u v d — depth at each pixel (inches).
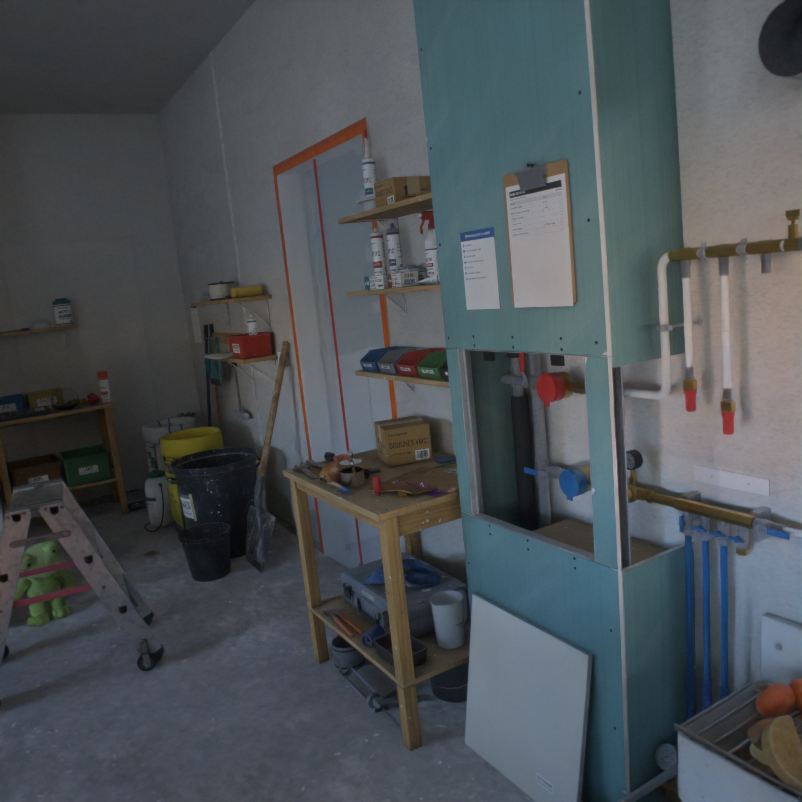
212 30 153.10
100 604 143.41
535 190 66.39
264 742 93.56
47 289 205.88
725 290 57.80
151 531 186.74
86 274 210.87
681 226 65.96
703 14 60.15
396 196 95.54
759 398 62.42
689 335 61.62
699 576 71.45
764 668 65.13
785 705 57.93
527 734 78.85
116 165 211.99
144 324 220.80
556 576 73.92
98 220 211.04
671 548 70.37
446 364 92.87
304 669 111.17
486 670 85.22
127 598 113.95
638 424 75.04
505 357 88.13
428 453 104.66
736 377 64.05
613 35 59.54
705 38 60.45
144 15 140.37
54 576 138.94
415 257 106.36
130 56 162.94
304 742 92.78
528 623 78.61
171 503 180.70
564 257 64.70
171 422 208.37
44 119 200.81
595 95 59.20
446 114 76.13
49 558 135.86
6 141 196.52
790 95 55.15
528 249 68.63
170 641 124.72
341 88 116.45
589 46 58.31
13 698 109.90
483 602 85.59
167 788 85.96
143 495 214.75
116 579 125.17
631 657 68.29
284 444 169.07
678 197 65.40
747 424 63.90
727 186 61.41
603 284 61.58
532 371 83.34
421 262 105.21
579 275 63.78
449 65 74.17
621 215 61.89
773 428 61.73
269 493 185.34
